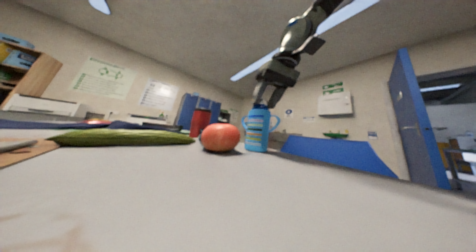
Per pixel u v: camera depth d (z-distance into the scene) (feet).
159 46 5.870
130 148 0.501
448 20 3.457
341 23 3.849
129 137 0.527
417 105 2.568
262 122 0.763
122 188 0.201
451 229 0.177
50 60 4.241
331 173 0.417
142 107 6.496
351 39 4.409
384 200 0.250
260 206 0.188
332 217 0.178
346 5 3.282
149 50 6.272
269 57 5.671
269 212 0.176
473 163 8.755
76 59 5.012
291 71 0.733
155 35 5.163
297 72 0.749
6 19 4.019
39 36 4.436
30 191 0.171
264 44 5.071
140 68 6.574
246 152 0.682
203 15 4.033
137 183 0.222
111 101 5.657
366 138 4.658
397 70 3.343
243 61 6.438
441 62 3.815
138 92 6.424
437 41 3.992
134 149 0.490
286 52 0.663
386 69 4.771
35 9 4.423
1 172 0.214
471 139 9.227
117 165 0.300
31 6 4.329
